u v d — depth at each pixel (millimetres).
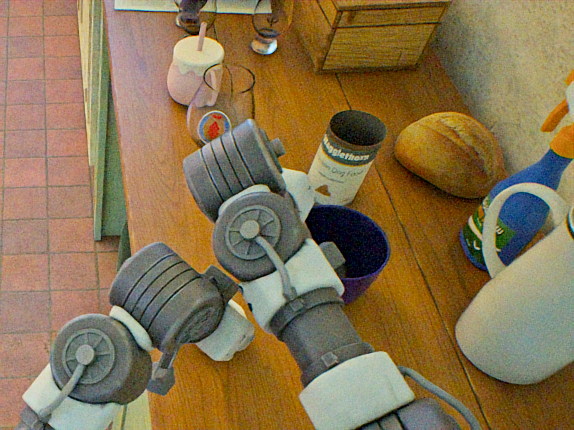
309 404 462
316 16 994
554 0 822
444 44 1055
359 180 812
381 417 439
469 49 993
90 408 492
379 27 951
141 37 1073
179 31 1082
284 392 701
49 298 1912
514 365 677
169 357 604
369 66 1008
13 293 1924
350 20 939
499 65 927
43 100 2429
